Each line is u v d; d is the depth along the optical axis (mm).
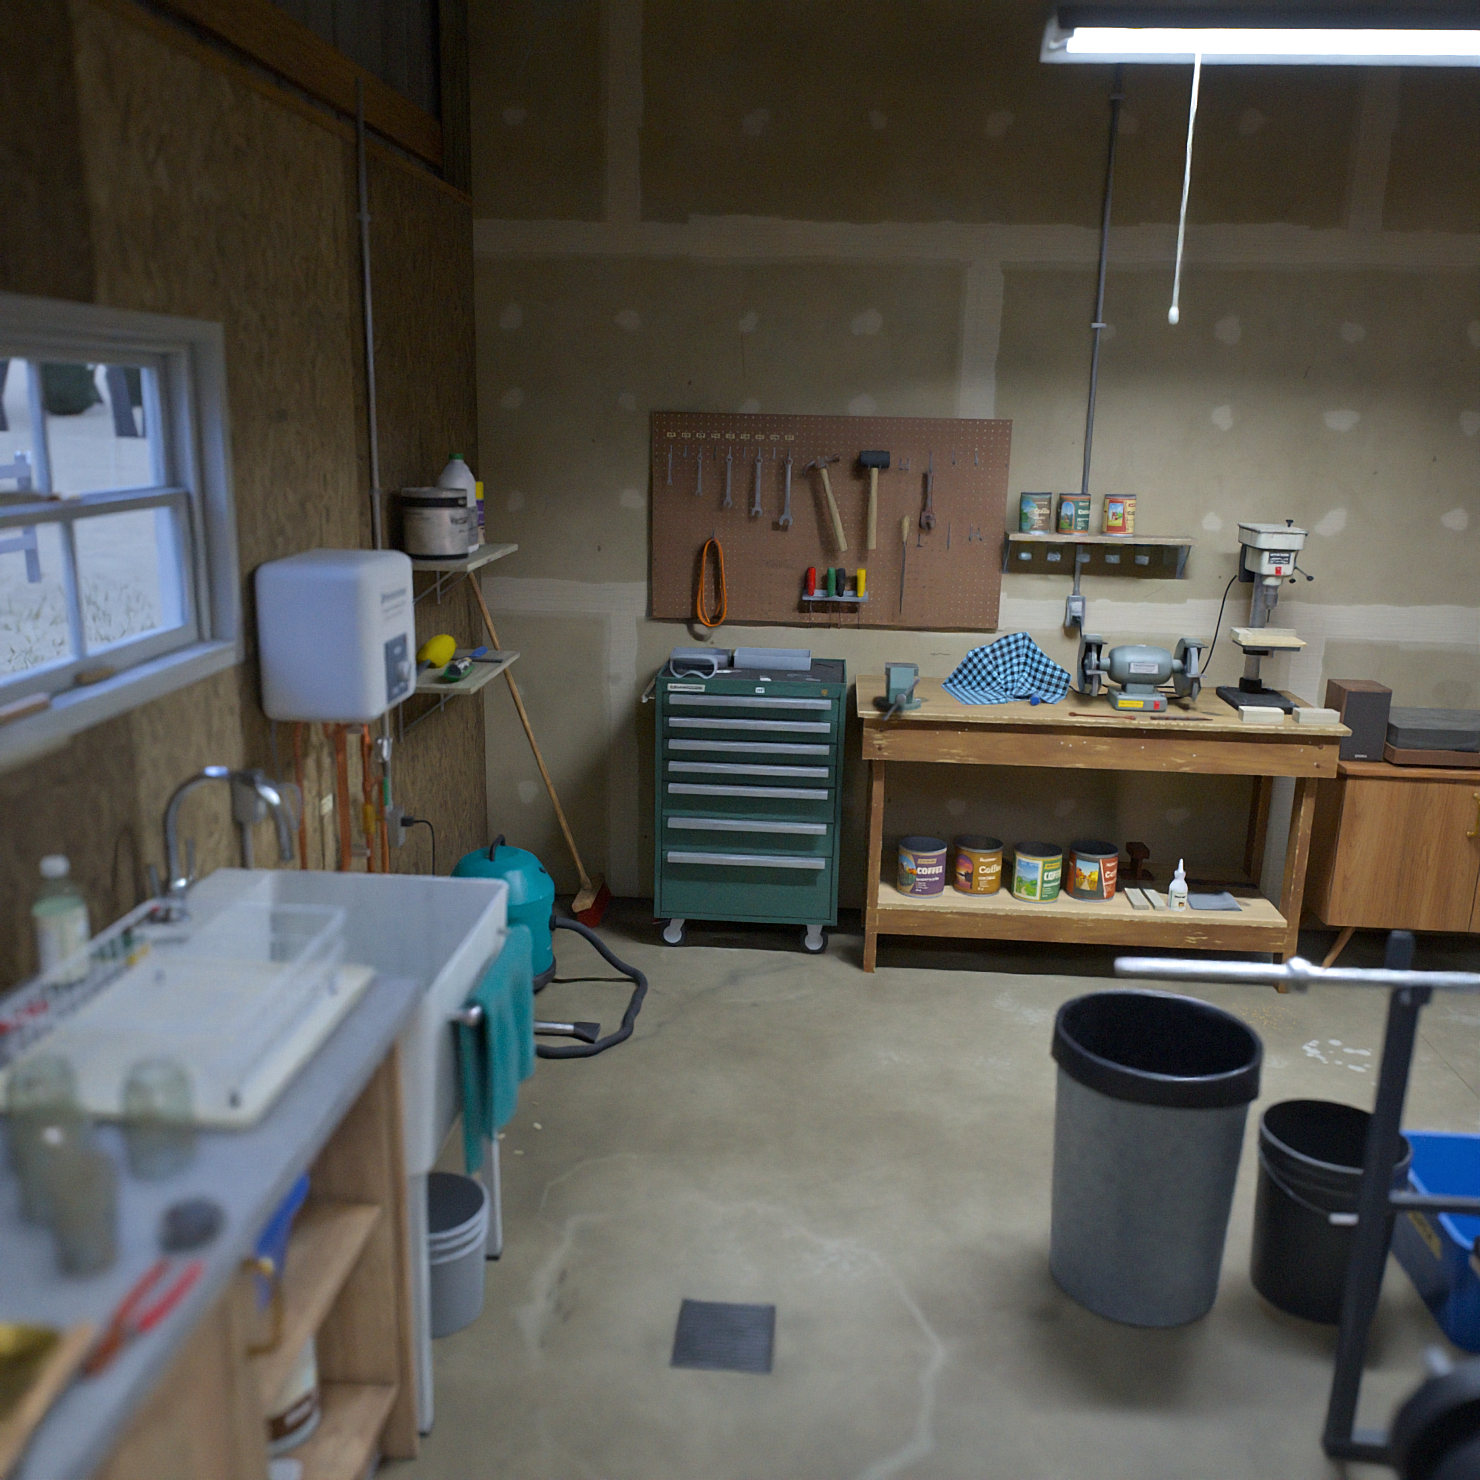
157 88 2433
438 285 4166
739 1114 3547
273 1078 1835
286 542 3088
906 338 4508
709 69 4353
